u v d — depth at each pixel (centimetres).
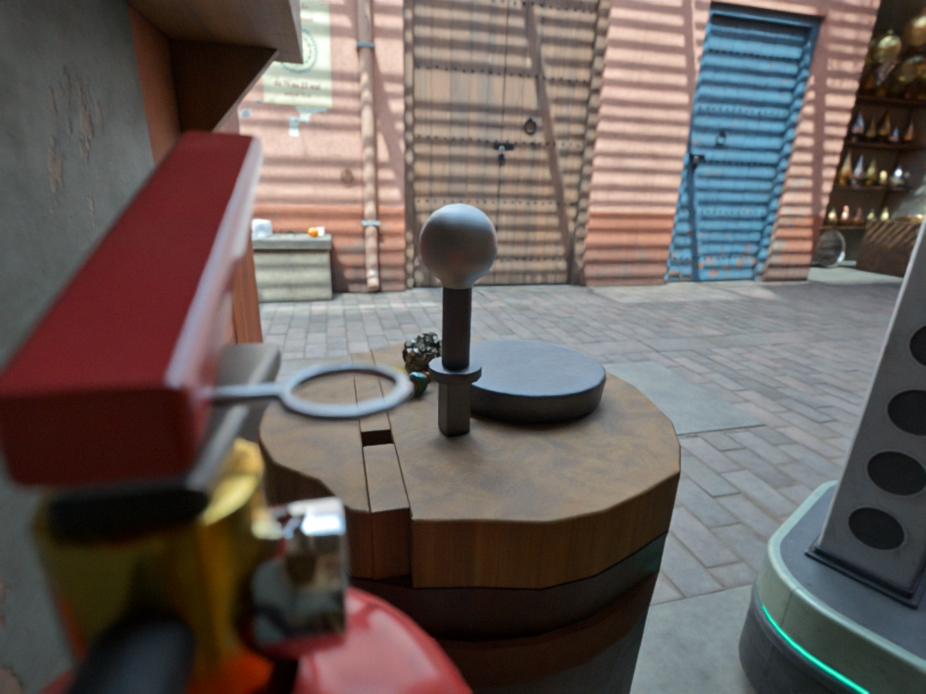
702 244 439.1
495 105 357.1
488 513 31.3
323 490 33.6
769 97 409.0
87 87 27.3
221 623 8.0
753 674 79.1
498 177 374.5
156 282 8.1
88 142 27.0
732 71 393.6
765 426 176.6
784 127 422.3
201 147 13.7
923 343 62.5
